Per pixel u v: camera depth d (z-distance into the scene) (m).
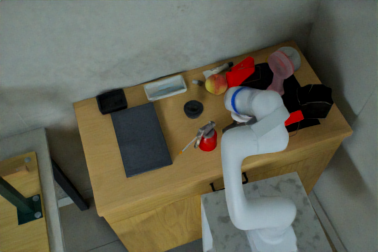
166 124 1.474
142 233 1.664
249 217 1.025
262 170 1.505
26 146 1.564
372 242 1.719
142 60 1.468
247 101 1.107
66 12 1.192
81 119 1.499
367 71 1.377
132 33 1.342
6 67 1.296
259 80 1.560
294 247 1.183
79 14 1.212
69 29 1.246
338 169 1.796
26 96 1.435
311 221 1.296
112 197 1.336
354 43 1.400
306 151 1.485
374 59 1.324
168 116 1.491
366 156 1.545
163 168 1.382
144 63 1.485
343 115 1.611
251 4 1.413
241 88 1.133
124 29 1.316
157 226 1.654
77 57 1.353
